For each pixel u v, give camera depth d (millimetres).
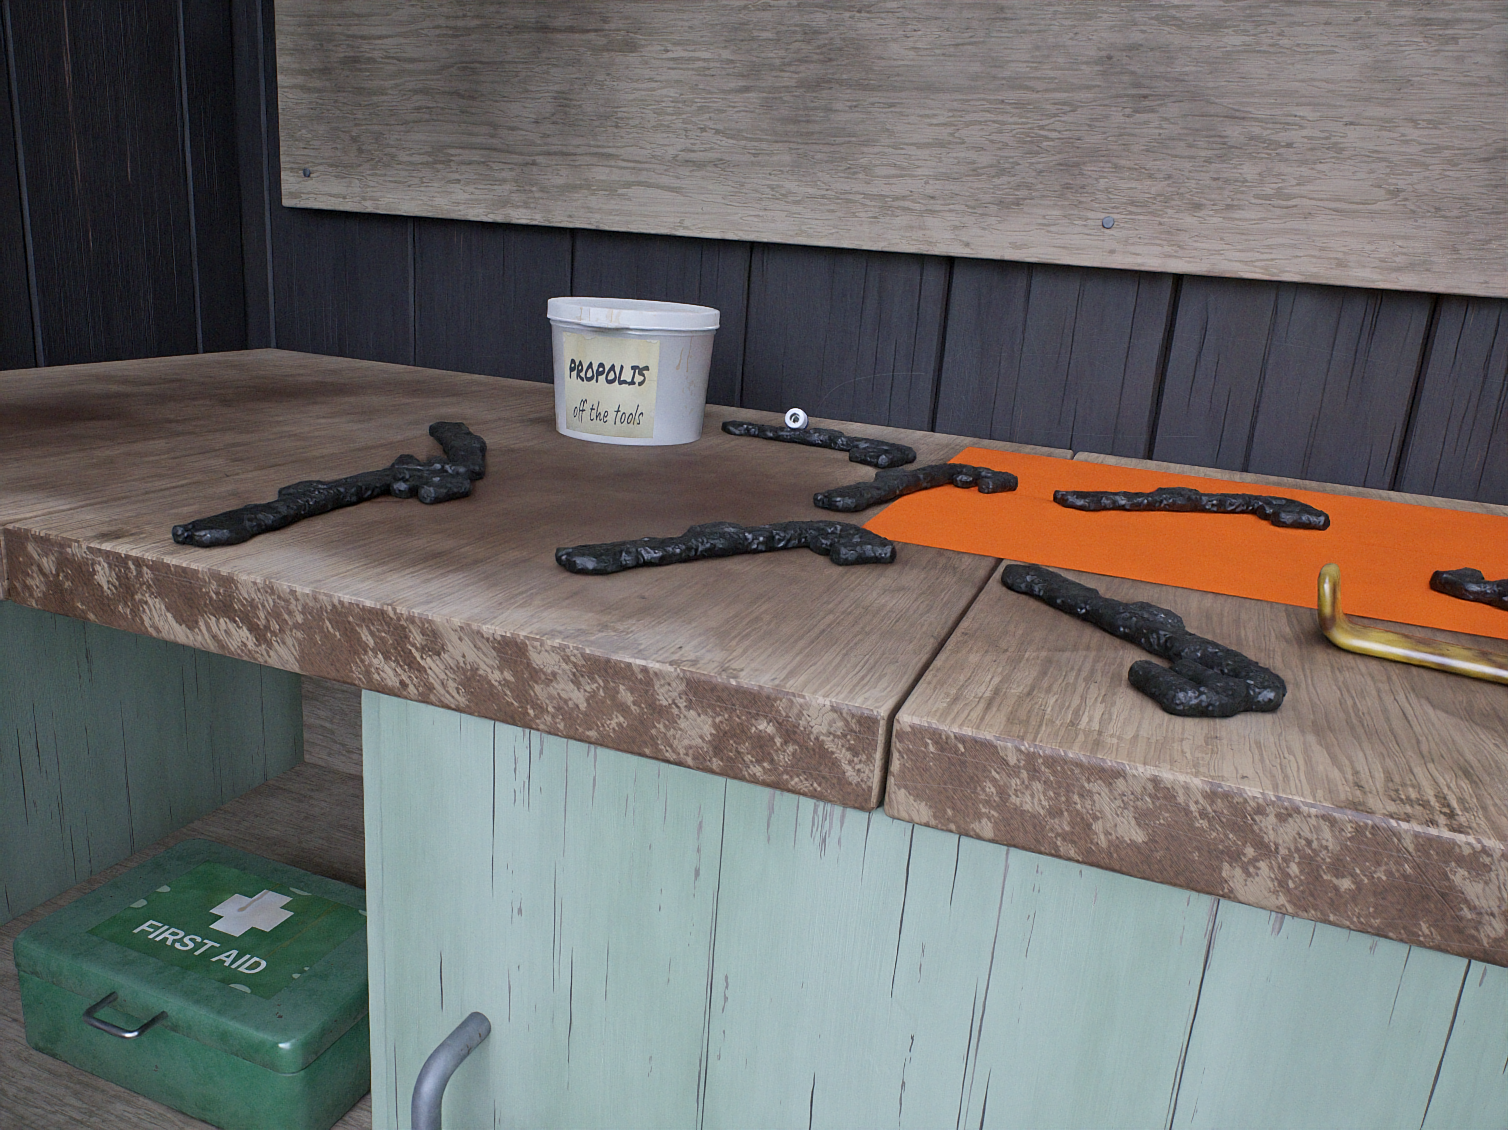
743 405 931
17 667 849
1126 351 814
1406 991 315
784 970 389
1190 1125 348
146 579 441
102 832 945
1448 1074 316
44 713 876
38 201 880
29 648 855
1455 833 292
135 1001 690
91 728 919
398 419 760
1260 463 799
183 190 1002
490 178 936
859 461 722
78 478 545
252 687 1080
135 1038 663
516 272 977
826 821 369
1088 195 775
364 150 973
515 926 428
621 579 450
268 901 781
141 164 958
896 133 811
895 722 341
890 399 885
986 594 466
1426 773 326
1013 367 845
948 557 518
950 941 363
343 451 654
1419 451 761
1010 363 845
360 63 955
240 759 1081
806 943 383
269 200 1057
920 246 823
